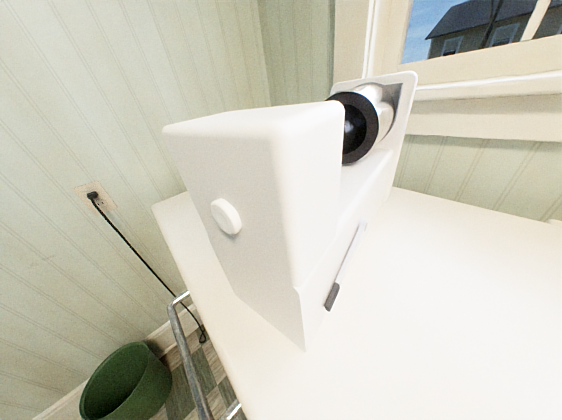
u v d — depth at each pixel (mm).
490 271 297
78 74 519
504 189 460
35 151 517
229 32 723
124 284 796
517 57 414
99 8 504
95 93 552
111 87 569
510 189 452
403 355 225
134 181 691
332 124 127
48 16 458
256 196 124
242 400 215
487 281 285
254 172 112
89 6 492
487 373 203
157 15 579
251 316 291
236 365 241
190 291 352
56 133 531
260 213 132
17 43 444
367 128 304
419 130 522
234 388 227
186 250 447
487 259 316
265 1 718
